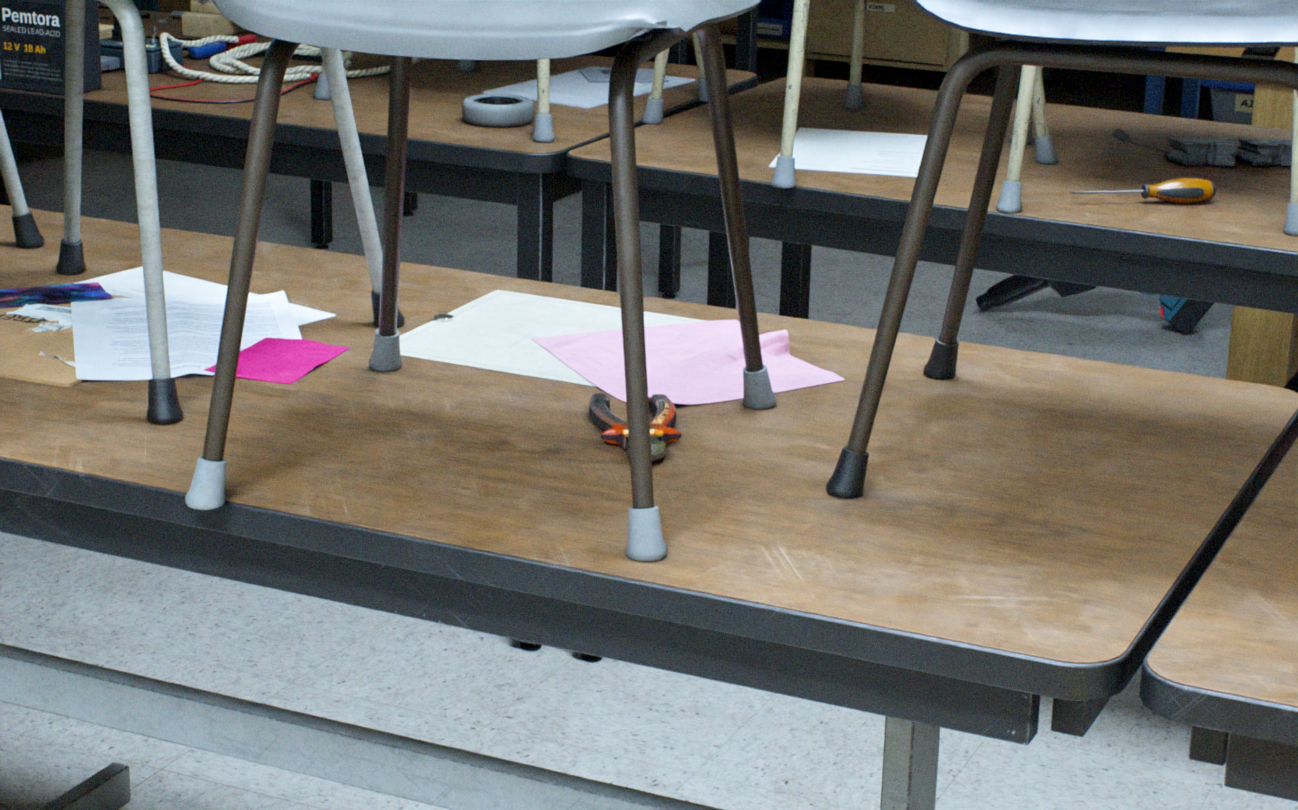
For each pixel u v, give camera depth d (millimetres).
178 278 2586
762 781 3130
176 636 3531
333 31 1777
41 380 2218
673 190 3187
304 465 2020
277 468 2011
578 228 6023
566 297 2553
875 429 2151
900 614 1742
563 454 2064
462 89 3700
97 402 2169
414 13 1776
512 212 6171
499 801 2143
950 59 7758
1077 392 2273
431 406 2183
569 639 1871
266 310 2469
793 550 1860
